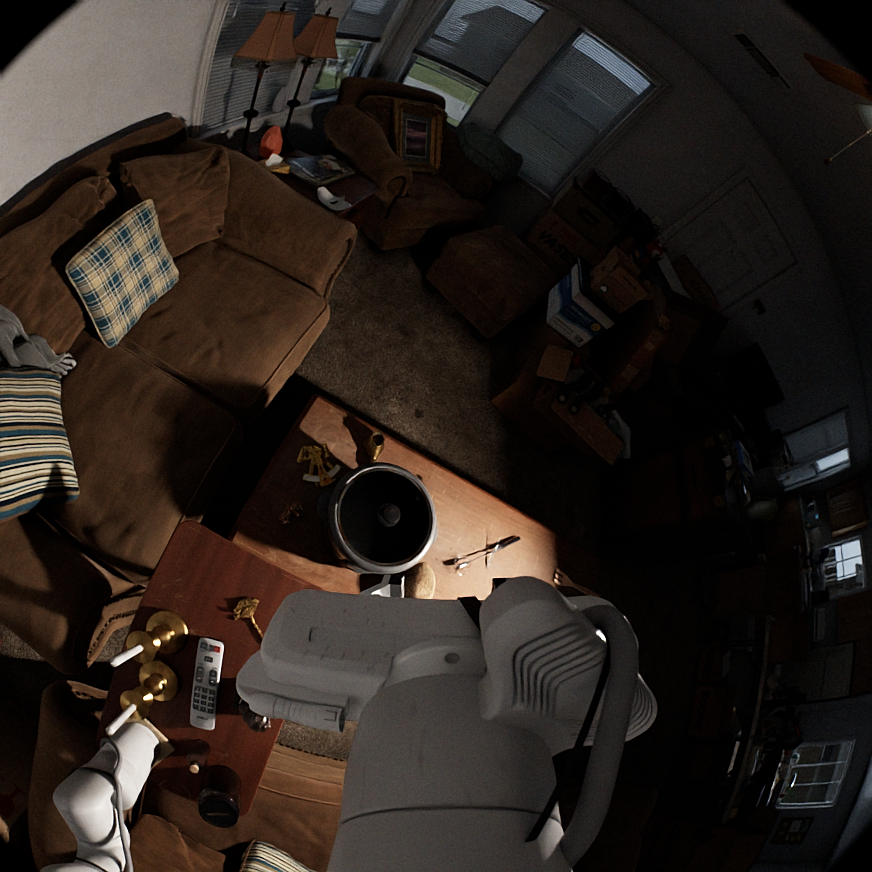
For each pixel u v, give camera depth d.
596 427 1.534
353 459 1.028
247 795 0.394
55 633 0.339
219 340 0.884
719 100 0.894
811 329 1.866
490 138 1.685
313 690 0.126
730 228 1.707
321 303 1.111
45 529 0.482
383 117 1.364
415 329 1.844
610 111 1.427
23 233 0.299
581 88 1.356
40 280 0.416
